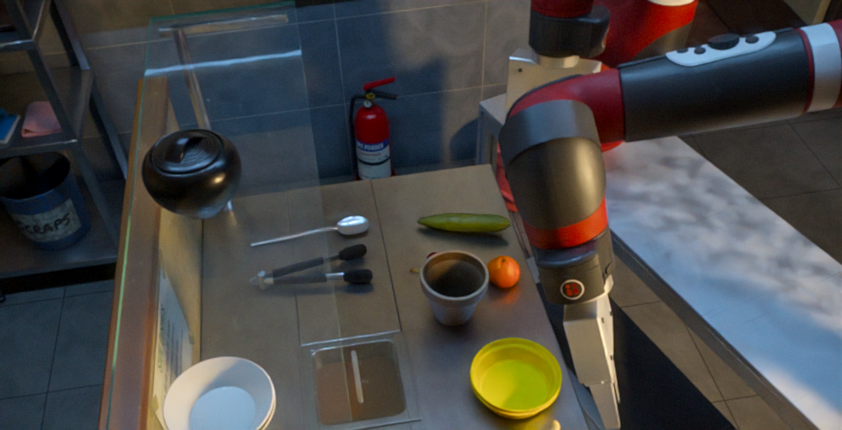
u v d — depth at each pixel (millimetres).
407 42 2579
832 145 2956
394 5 2473
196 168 857
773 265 1501
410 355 1284
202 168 861
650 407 1939
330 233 1482
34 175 2577
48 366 2430
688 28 1374
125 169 2730
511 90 1133
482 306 1346
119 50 2445
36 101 2320
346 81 2655
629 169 1704
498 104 1883
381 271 1411
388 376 1303
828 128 3024
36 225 2463
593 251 750
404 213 1509
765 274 1487
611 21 1424
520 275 1389
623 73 830
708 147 2980
